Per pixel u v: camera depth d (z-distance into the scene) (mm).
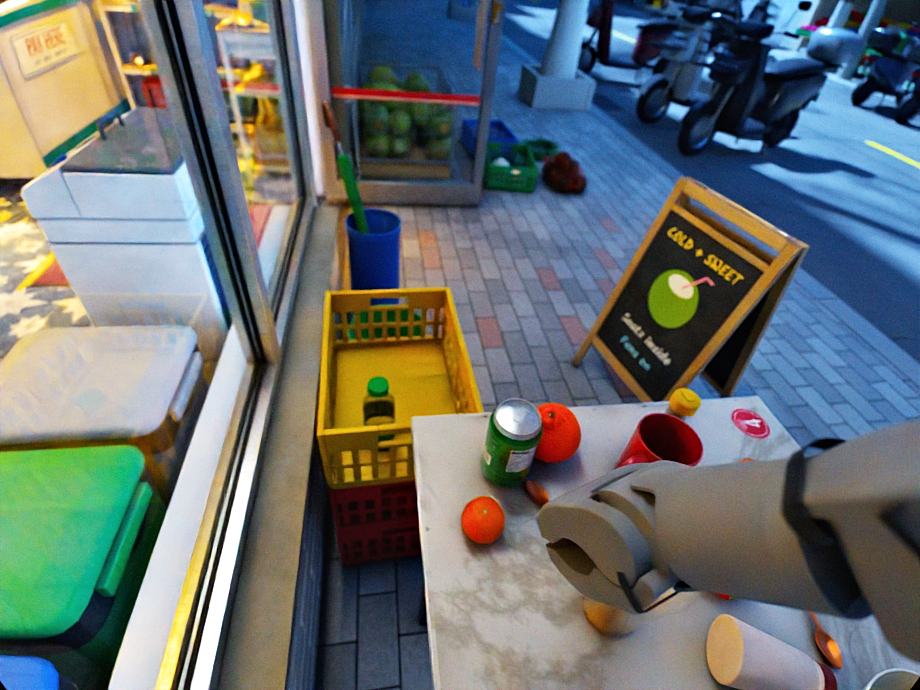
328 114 1500
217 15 2882
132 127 1099
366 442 857
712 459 661
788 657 428
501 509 539
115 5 2770
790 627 497
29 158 2417
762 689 420
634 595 258
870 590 160
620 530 259
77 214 977
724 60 3465
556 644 465
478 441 647
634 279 1593
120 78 3208
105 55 3027
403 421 1087
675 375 1442
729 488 214
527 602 493
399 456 1013
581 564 316
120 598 750
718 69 3570
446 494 581
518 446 525
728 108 3935
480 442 646
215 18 3178
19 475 747
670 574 248
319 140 2586
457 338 1064
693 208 1446
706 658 467
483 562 521
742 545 198
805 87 4071
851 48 4000
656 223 1505
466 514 532
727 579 211
